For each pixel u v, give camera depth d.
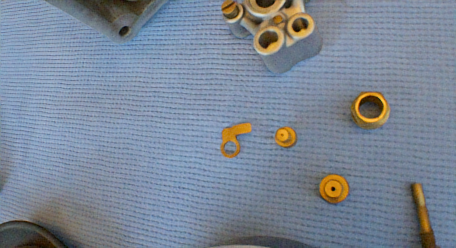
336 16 0.106
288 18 0.099
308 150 0.103
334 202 0.094
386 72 0.099
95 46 0.137
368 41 0.102
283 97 0.109
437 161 0.091
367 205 0.096
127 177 0.123
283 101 0.108
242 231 0.107
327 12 0.107
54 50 0.145
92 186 0.127
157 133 0.121
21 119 0.147
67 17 0.145
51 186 0.135
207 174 0.113
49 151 0.137
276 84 0.110
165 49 0.126
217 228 0.110
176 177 0.117
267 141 0.108
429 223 0.087
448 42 0.094
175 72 0.123
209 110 0.116
